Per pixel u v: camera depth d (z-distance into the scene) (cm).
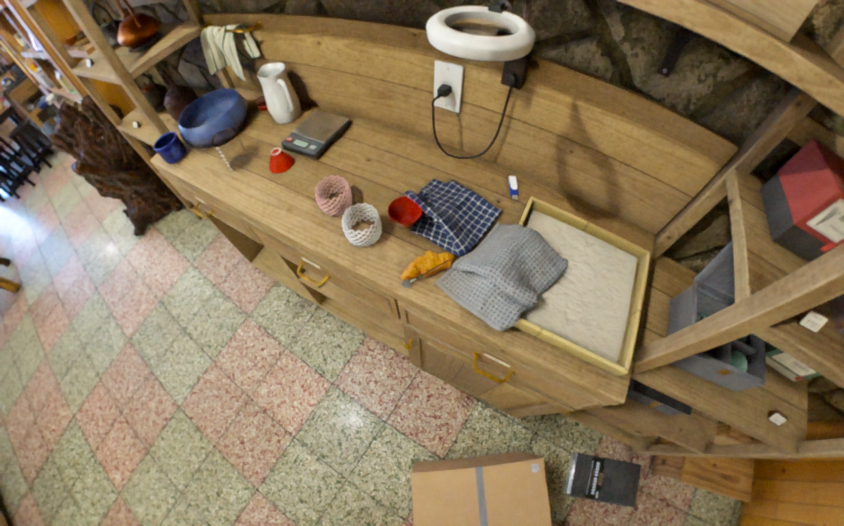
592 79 48.3
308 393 132.9
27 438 110.6
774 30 18.7
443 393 133.0
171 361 138.0
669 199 58.3
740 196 39.4
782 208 34.1
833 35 21.4
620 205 67.3
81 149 129.1
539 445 121.2
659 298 66.4
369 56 67.7
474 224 68.5
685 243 67.4
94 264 167.0
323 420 127.5
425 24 58.1
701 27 21.7
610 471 113.3
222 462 117.1
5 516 87.0
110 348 139.9
